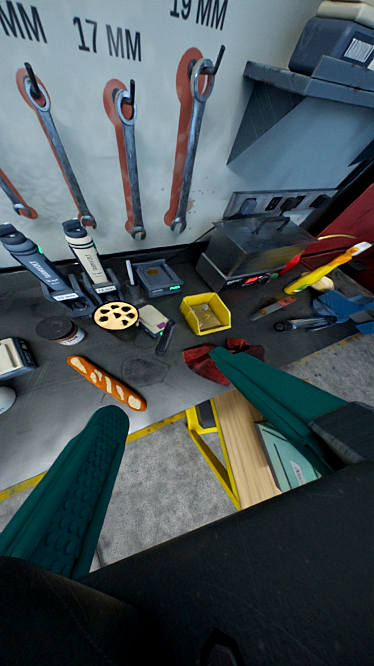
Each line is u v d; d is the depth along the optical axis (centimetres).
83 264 29.8
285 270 60.5
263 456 45.8
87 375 34.6
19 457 29.0
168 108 22.6
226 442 46.4
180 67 19.8
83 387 35.6
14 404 32.6
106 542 80.7
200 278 56.7
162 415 34.9
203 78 21.2
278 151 32.9
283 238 39.9
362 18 16.1
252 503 40.7
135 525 84.6
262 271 48.5
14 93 17.8
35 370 36.1
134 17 16.2
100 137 23.0
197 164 30.3
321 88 18.3
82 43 16.5
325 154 37.0
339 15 16.7
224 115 25.2
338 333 52.2
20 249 22.7
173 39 18.0
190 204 37.4
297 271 65.5
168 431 106.5
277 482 38.3
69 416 32.8
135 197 29.2
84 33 16.1
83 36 16.2
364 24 16.6
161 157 27.5
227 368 6.7
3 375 31.9
